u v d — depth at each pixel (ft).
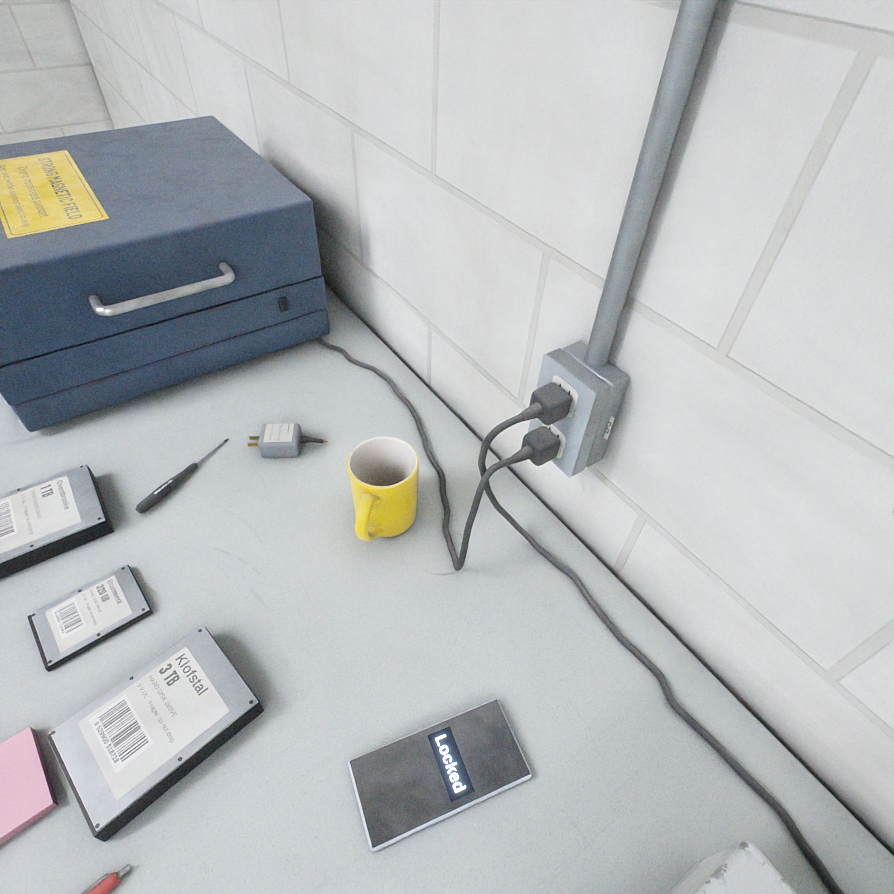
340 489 2.377
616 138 1.450
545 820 1.589
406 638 1.938
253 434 2.582
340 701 1.789
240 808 1.585
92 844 1.521
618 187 1.501
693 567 1.823
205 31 3.616
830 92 1.047
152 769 1.568
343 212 2.964
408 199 2.386
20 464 2.415
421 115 2.089
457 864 1.514
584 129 1.520
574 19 1.421
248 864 1.501
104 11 5.791
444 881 1.489
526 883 1.492
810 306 1.218
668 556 1.902
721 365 1.451
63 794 1.597
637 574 2.081
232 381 2.830
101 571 2.078
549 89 1.565
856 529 1.326
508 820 1.586
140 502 2.237
